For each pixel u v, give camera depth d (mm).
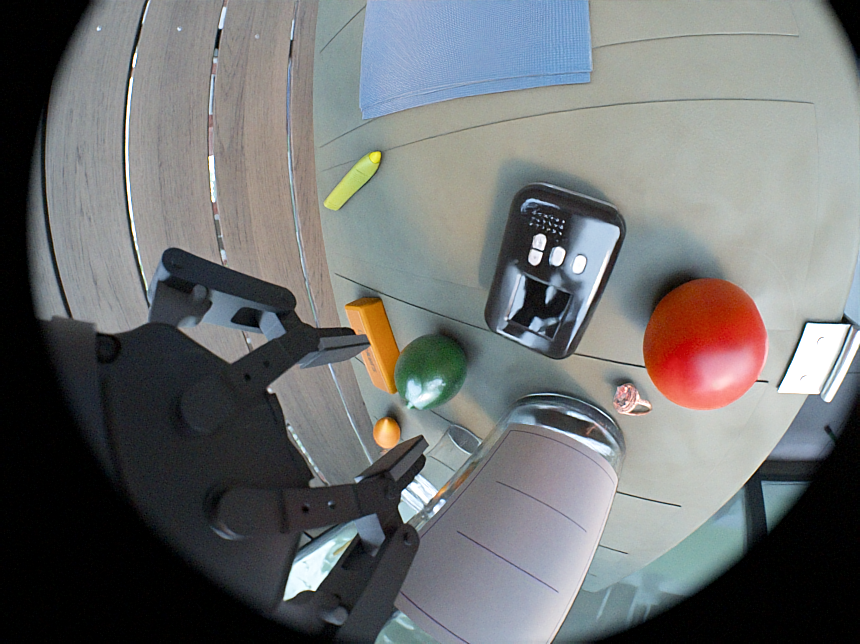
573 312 110
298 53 326
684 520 82
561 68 110
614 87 102
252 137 294
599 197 118
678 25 73
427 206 193
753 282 72
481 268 172
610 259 99
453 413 228
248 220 301
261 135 304
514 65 124
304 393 360
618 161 108
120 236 152
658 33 80
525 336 126
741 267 76
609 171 112
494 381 182
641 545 103
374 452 473
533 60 117
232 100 259
